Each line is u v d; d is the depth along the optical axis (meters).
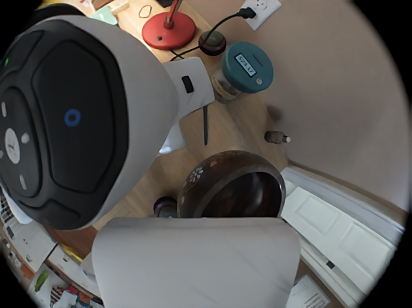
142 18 0.262
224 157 0.188
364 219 0.135
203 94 0.151
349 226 0.584
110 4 0.201
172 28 0.275
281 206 0.208
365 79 0.066
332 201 0.274
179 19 0.270
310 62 0.158
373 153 0.103
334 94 0.151
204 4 0.236
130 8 0.236
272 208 0.236
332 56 0.105
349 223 0.603
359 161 0.148
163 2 0.246
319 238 0.769
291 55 0.187
